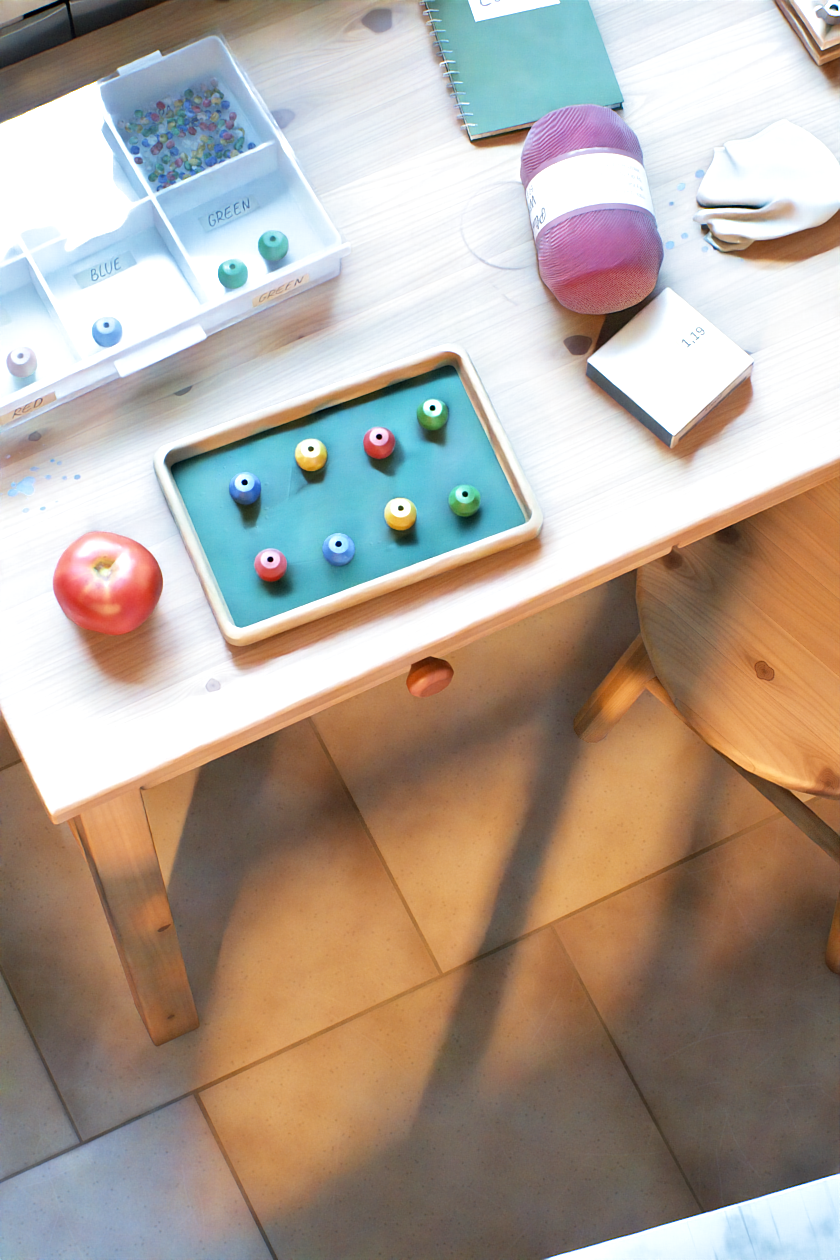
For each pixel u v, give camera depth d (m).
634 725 2.548
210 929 2.479
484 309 1.886
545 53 1.945
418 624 1.806
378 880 2.496
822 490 2.137
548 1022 2.452
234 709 1.785
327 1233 2.386
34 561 1.820
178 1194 2.397
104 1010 2.452
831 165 1.917
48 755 1.774
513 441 1.852
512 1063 2.439
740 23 1.967
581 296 1.839
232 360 1.871
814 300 1.890
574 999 2.459
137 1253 2.378
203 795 2.522
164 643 1.801
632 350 1.851
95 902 2.487
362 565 1.812
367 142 1.930
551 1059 2.440
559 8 1.958
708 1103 2.427
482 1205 2.395
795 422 1.858
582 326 1.882
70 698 1.787
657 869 2.501
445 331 1.880
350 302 1.887
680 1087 2.432
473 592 1.814
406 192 1.917
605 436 1.853
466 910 2.487
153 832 2.510
